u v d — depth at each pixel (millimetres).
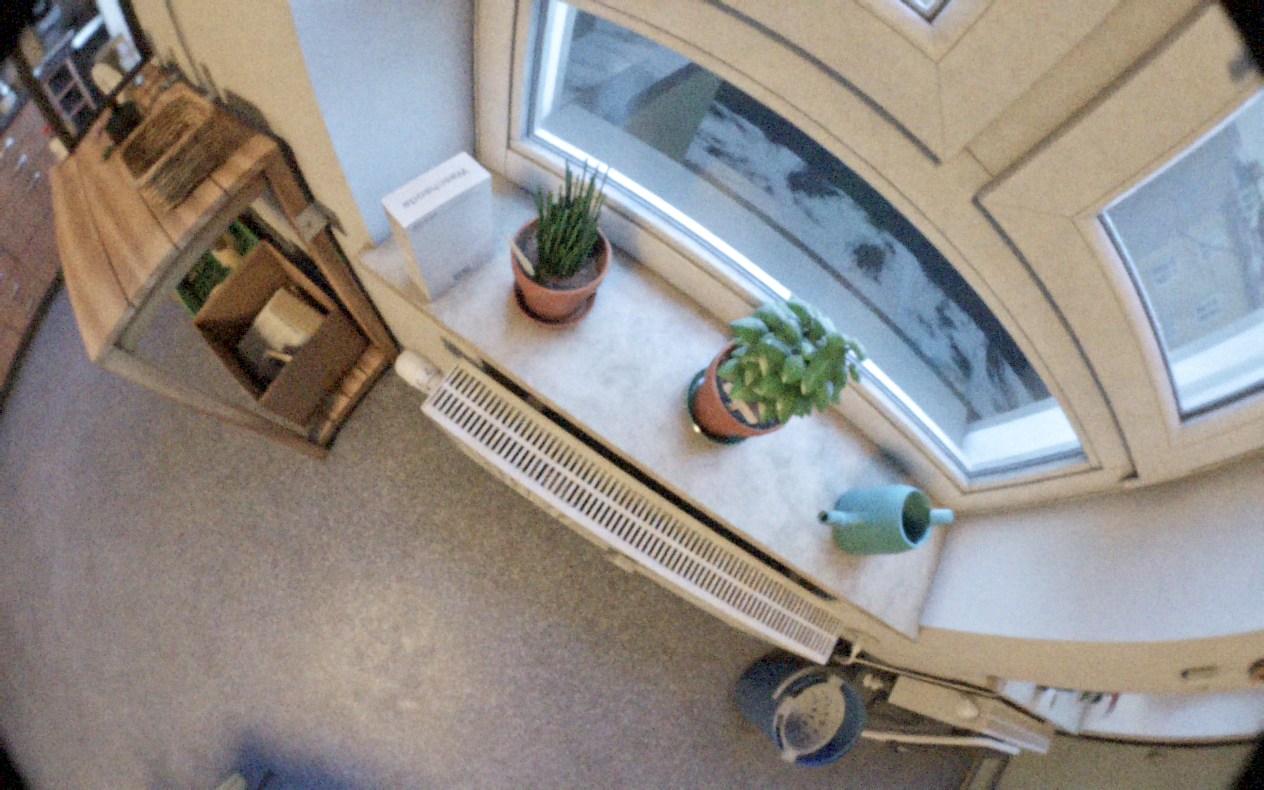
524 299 548
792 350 374
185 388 411
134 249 262
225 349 787
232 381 927
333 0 193
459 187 392
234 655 721
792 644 600
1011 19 117
